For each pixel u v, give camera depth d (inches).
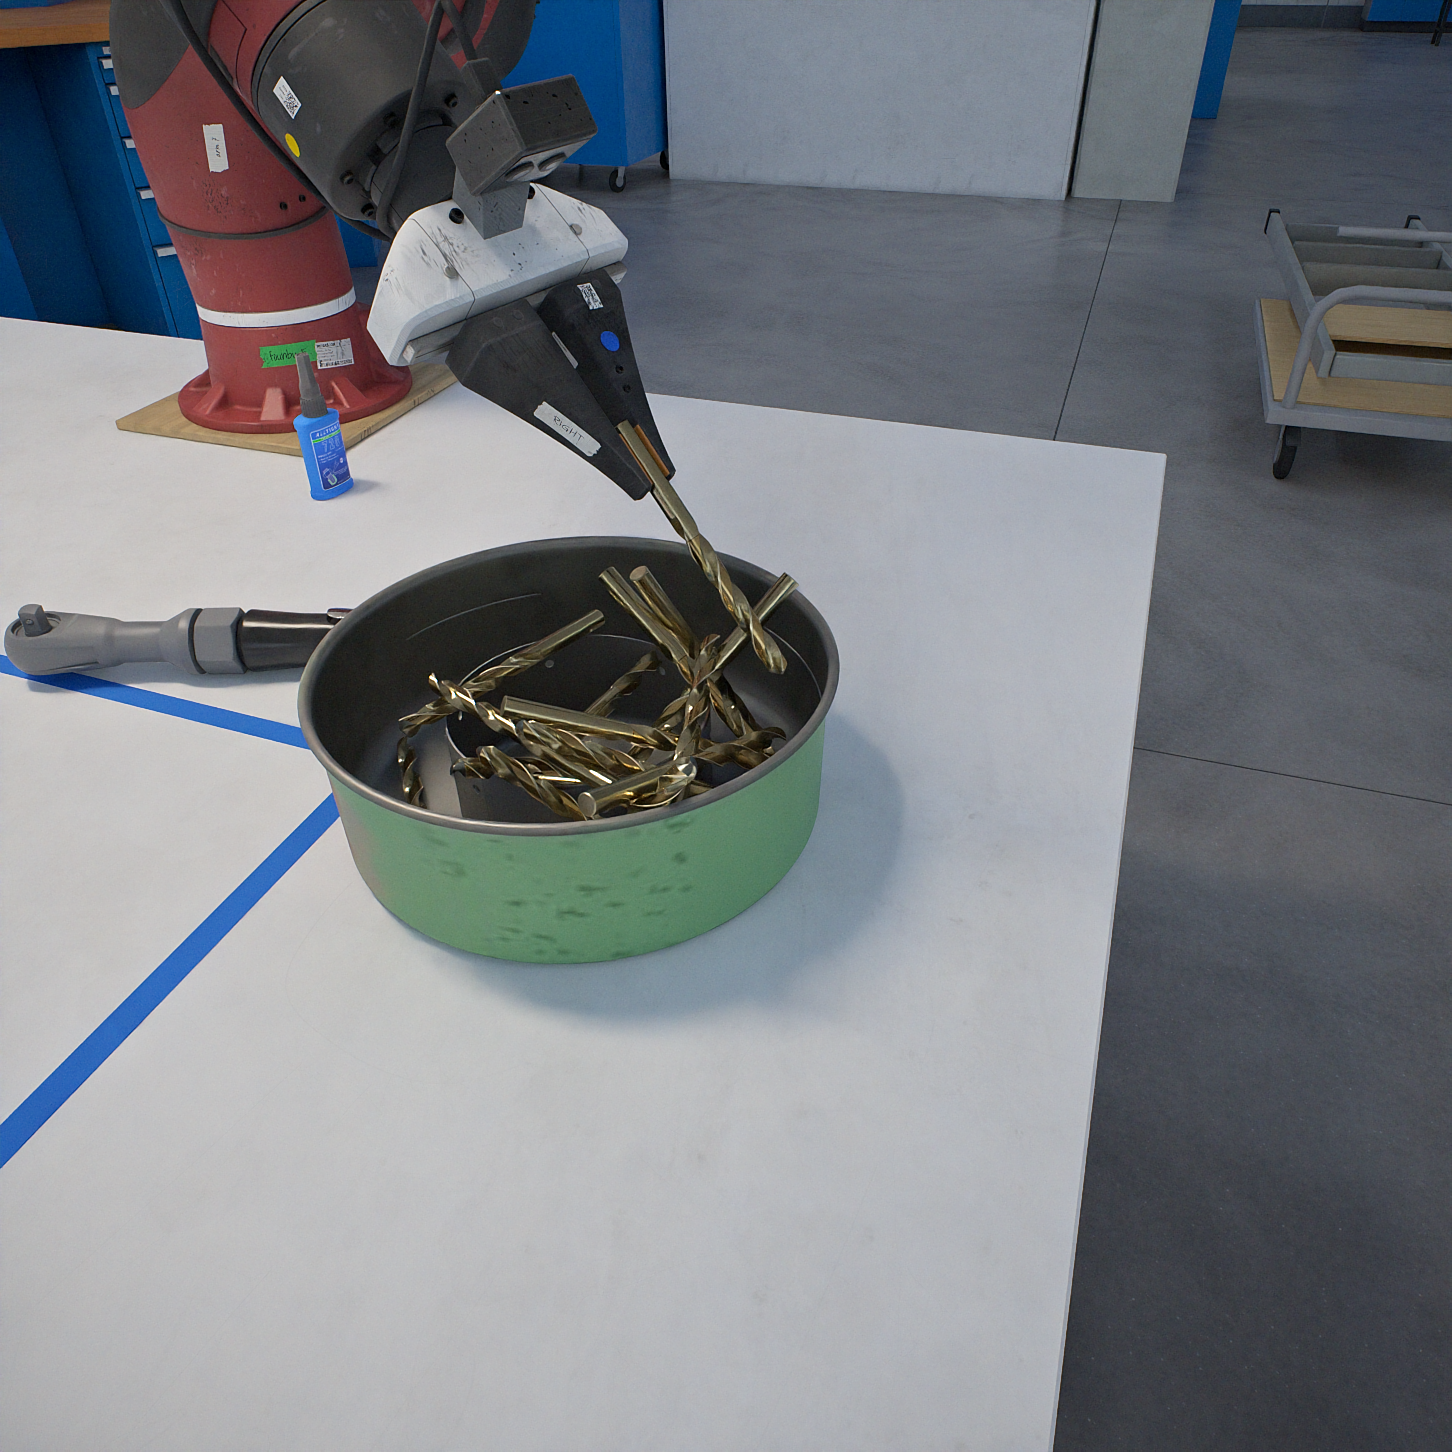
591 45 197.47
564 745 19.46
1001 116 198.12
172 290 128.03
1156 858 62.65
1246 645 80.48
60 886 21.24
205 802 23.20
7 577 31.24
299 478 36.50
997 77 195.05
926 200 203.57
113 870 21.57
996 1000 18.76
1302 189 207.48
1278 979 55.52
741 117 212.21
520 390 18.79
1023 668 26.91
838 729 25.00
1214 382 124.64
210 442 38.91
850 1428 13.51
